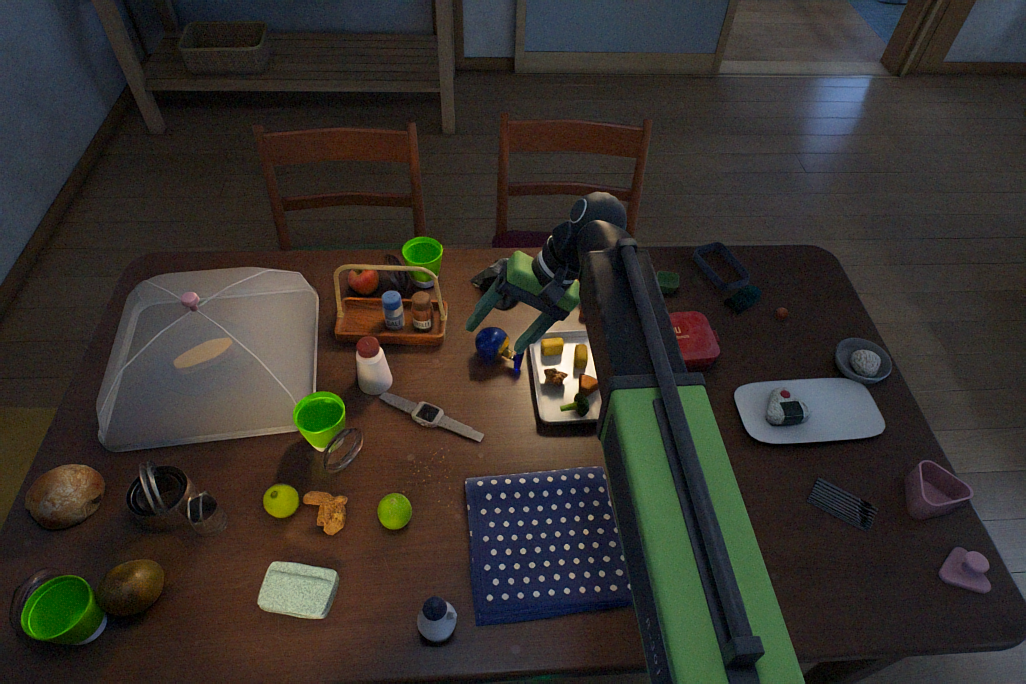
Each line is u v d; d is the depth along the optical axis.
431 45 3.166
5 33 2.309
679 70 3.529
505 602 0.959
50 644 0.904
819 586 1.002
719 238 2.683
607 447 0.655
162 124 2.984
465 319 1.324
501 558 1.002
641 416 0.609
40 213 2.474
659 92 3.418
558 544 1.021
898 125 3.308
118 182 2.752
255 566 0.985
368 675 0.896
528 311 1.346
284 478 1.081
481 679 0.906
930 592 1.003
